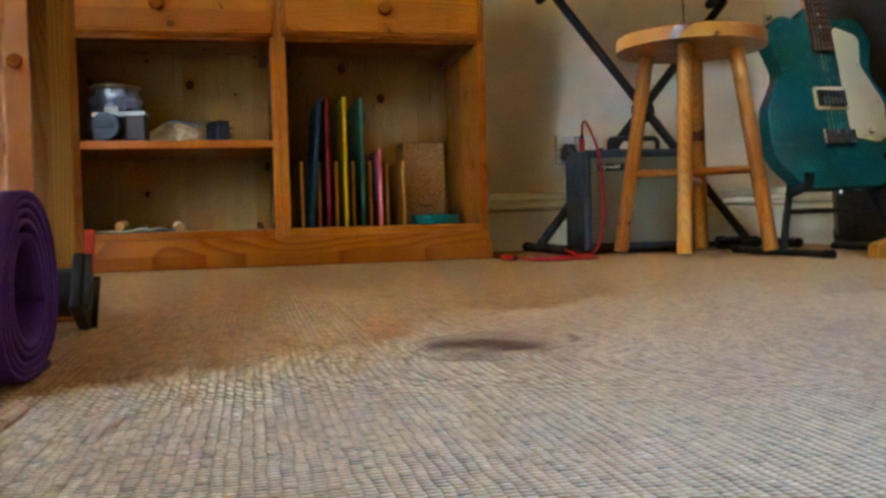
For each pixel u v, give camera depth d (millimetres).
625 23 2640
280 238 2044
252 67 2375
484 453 370
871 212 2066
